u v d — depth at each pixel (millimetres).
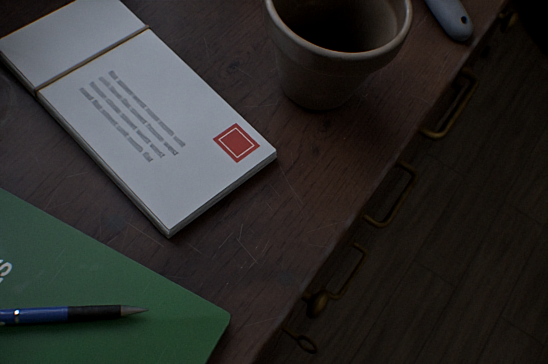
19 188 507
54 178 516
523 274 1537
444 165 1656
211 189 517
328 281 1308
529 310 1493
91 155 527
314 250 519
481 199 1622
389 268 1492
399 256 1511
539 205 1640
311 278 509
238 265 503
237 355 469
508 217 1608
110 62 562
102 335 450
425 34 653
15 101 545
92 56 561
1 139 525
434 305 1464
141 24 588
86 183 518
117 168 513
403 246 1525
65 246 477
